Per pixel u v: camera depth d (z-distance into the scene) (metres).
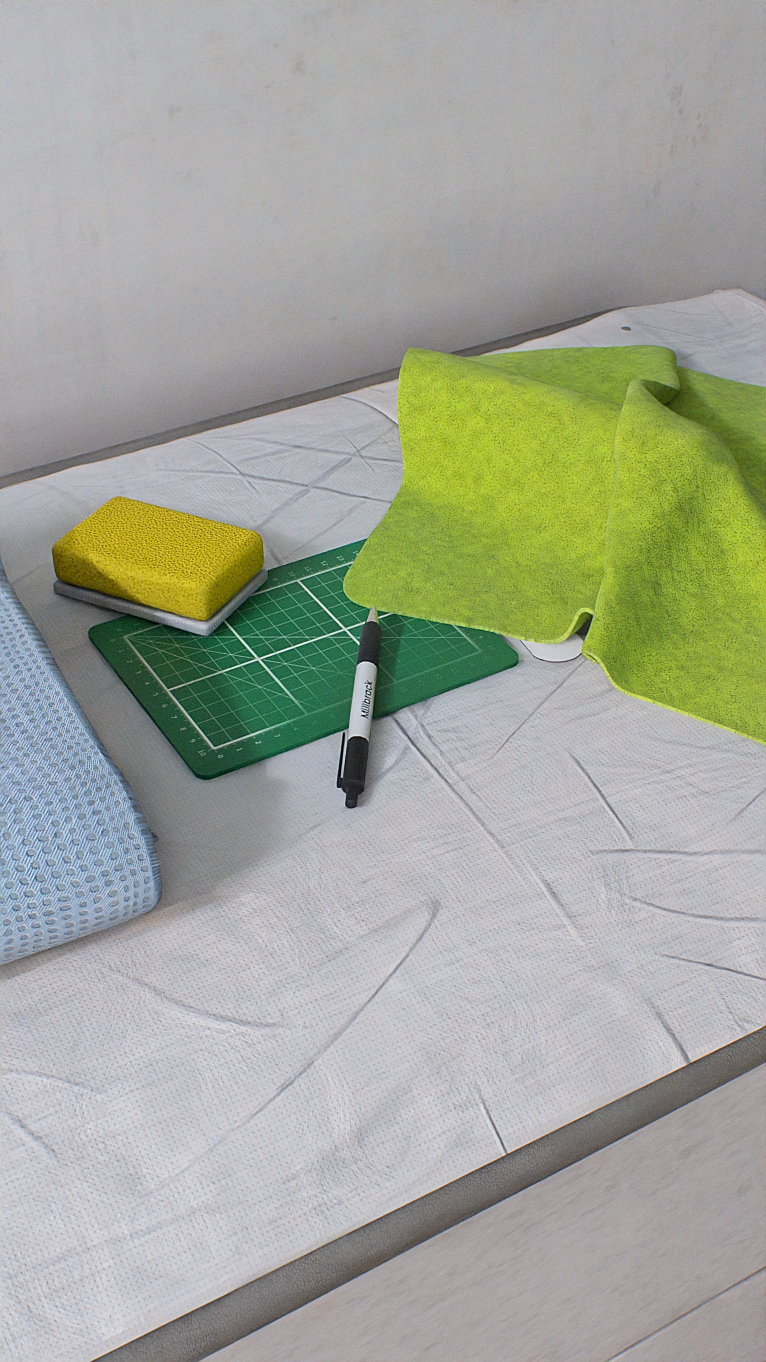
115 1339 0.622
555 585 0.921
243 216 1.102
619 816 0.788
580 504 0.946
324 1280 0.655
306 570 0.924
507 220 1.217
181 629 0.875
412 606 0.897
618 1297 0.840
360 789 0.786
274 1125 0.673
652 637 0.876
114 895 0.686
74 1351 0.617
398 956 0.724
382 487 0.998
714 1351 0.947
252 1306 0.642
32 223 1.029
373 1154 0.677
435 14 1.096
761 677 0.862
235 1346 0.673
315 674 0.854
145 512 0.912
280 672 0.855
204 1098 0.673
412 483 0.993
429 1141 0.685
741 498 0.928
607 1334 0.857
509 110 1.167
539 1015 0.722
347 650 0.870
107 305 1.086
